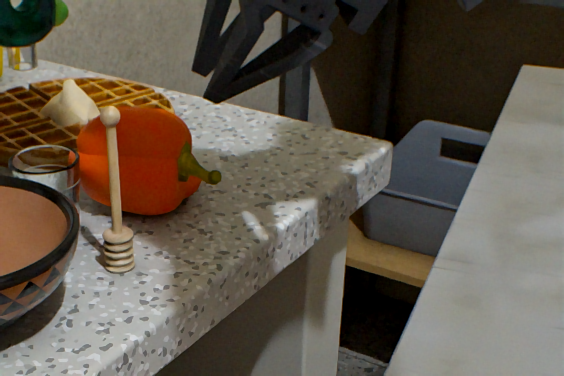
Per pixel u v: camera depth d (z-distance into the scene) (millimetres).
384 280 2229
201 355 976
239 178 774
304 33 542
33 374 571
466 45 1854
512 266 702
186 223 715
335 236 862
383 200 1737
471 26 1831
